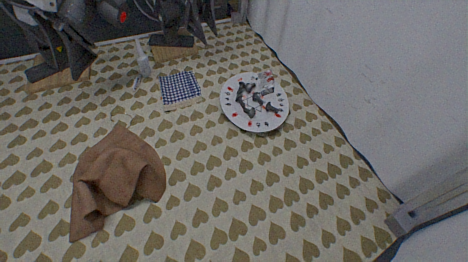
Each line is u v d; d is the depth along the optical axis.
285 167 0.521
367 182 0.512
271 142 0.565
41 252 0.375
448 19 0.335
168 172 0.489
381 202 0.483
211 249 0.398
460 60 0.339
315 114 0.644
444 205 0.368
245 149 0.545
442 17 0.342
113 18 0.457
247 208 0.451
